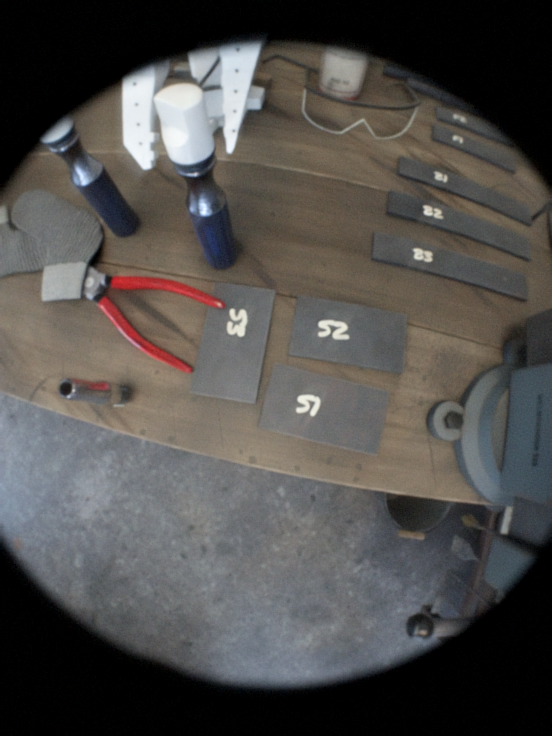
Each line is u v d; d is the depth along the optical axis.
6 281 0.259
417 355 0.252
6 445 1.044
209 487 1.047
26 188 0.285
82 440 1.064
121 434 1.074
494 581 0.168
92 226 0.265
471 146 0.304
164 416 0.237
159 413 0.237
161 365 0.245
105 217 0.232
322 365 0.248
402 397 0.245
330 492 1.053
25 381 0.239
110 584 0.954
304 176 0.288
